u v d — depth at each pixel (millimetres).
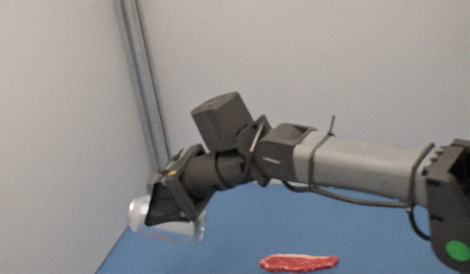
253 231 1305
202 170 914
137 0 1289
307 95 1297
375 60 1214
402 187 726
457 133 1239
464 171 731
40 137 1074
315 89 1285
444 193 677
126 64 1340
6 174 996
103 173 1271
